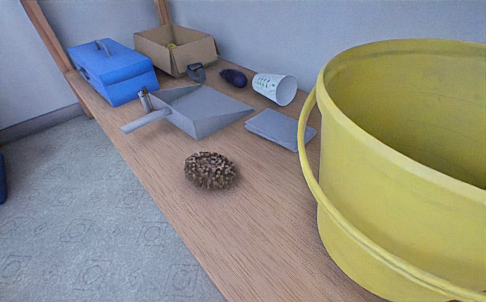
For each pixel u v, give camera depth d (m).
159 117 0.530
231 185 0.429
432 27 0.411
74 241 0.602
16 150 0.907
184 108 0.636
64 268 0.551
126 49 0.747
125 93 0.666
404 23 0.439
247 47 0.805
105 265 0.551
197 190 0.424
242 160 0.476
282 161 0.467
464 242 0.147
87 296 0.502
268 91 0.605
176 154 0.501
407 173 0.134
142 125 0.508
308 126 0.528
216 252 0.337
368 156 0.154
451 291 0.145
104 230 0.621
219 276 0.312
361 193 0.190
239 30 0.794
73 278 0.532
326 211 0.209
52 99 0.981
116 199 0.697
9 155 0.886
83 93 0.751
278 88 0.660
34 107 0.953
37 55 0.883
